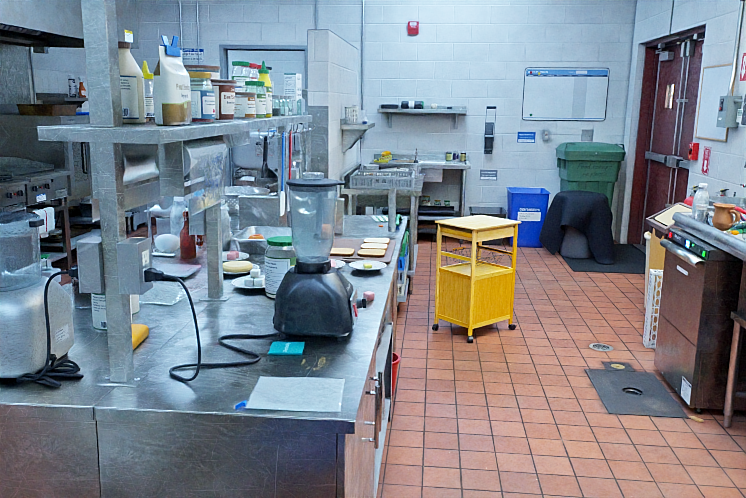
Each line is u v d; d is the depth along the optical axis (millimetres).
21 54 6984
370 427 2068
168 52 1611
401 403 3646
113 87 1462
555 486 2886
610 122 7926
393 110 7866
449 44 7918
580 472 2999
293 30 8047
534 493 2831
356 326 2013
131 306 2059
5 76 6739
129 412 1468
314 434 1450
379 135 8194
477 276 4533
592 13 7715
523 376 4034
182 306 2184
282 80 12127
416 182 6028
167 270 2563
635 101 7638
